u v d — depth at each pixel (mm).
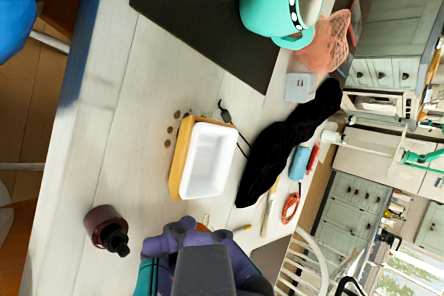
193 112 328
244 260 89
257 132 470
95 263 281
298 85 481
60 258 248
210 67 328
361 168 3362
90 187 250
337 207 3666
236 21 337
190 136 290
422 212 3409
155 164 305
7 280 463
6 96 693
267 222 611
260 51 399
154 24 251
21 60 695
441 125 2527
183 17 272
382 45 1468
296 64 509
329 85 635
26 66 707
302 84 473
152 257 101
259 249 651
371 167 3280
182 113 314
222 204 451
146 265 96
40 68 733
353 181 3549
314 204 3672
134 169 284
